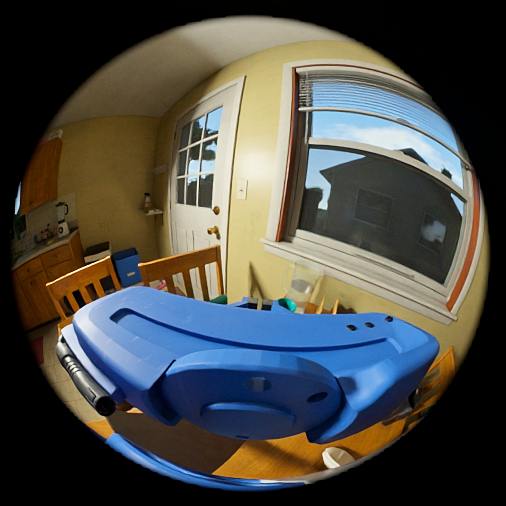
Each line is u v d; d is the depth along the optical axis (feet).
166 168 4.293
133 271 5.114
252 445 0.392
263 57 1.033
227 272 3.403
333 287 1.914
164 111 3.645
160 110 3.461
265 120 1.781
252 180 2.315
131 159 4.187
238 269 3.126
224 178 2.636
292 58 0.816
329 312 1.865
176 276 5.814
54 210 1.829
